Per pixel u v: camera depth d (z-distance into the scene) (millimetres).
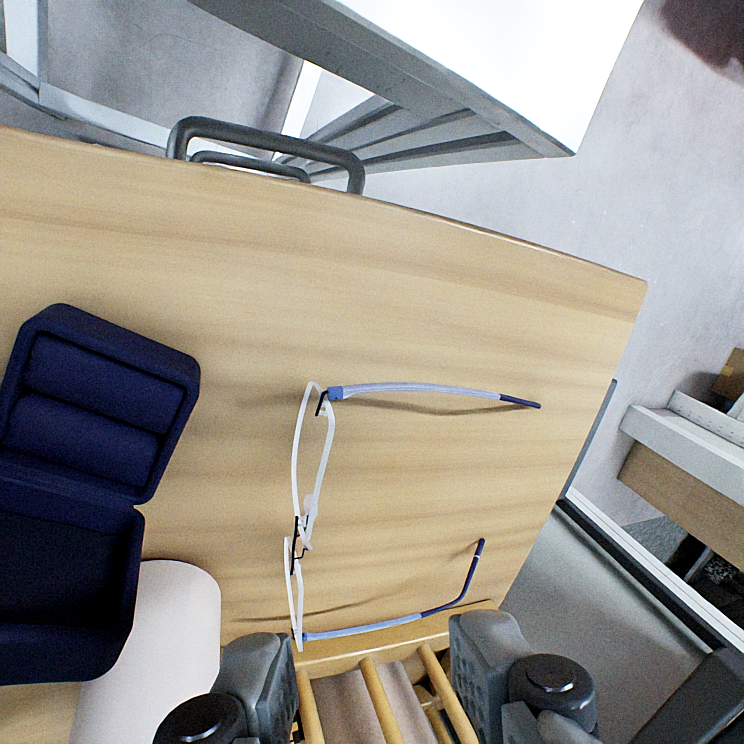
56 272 115
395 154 254
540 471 240
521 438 220
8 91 541
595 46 123
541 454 233
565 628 540
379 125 222
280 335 150
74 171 106
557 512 828
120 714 113
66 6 632
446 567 249
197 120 176
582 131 135
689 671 503
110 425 126
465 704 69
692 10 1026
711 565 2567
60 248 112
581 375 217
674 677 490
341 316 155
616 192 1202
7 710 181
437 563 244
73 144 104
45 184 104
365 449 186
